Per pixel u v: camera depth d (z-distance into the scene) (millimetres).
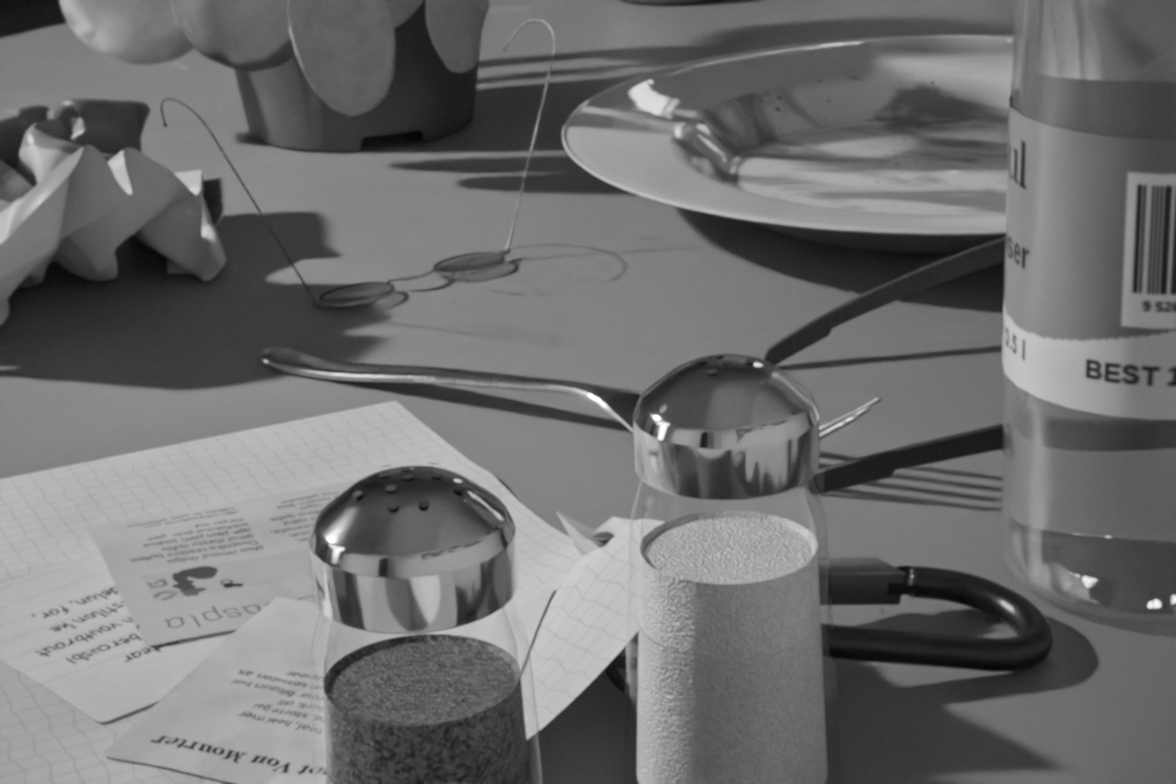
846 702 494
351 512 382
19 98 1030
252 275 782
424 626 378
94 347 721
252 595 548
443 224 829
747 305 735
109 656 522
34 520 598
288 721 491
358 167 904
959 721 485
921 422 639
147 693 505
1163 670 503
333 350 711
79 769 476
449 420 653
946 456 582
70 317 749
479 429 646
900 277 690
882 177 842
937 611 533
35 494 613
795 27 1107
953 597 528
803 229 782
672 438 423
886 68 934
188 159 924
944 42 955
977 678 502
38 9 5017
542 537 574
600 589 495
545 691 481
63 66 1086
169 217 771
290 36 874
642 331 716
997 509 584
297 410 665
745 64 936
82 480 621
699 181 793
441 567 375
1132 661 507
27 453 642
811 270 766
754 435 420
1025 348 517
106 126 798
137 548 573
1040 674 503
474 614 381
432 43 915
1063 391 509
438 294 757
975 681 501
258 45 879
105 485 617
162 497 608
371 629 379
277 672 511
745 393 424
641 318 728
